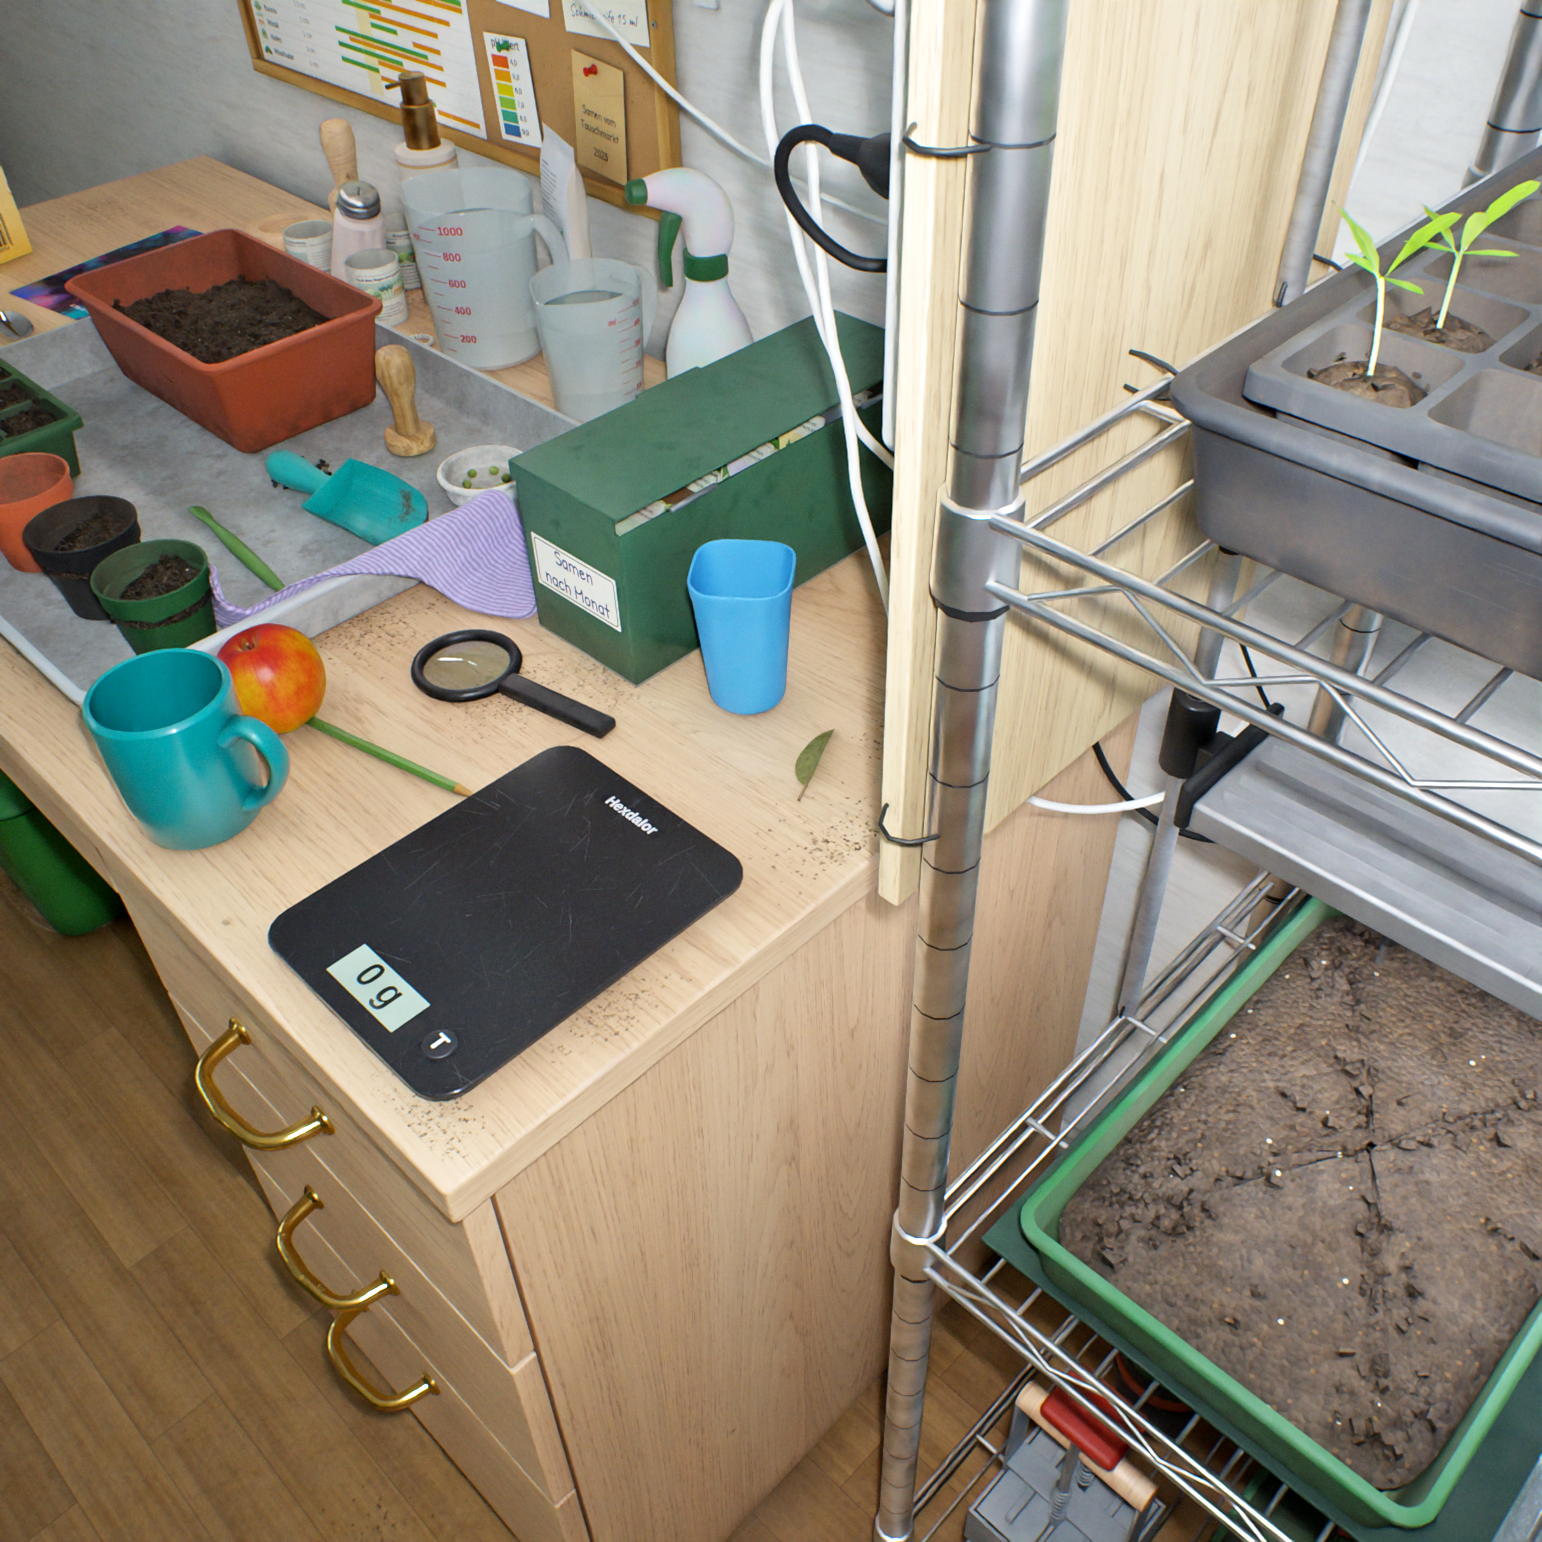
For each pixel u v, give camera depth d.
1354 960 0.891
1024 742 0.667
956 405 0.472
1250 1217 0.765
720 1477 1.169
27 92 2.105
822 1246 1.093
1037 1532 1.066
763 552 0.900
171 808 0.816
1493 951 0.652
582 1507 1.005
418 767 0.887
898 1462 1.018
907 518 0.515
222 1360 1.391
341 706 0.945
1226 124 0.540
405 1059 0.708
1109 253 0.523
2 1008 1.725
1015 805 0.693
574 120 1.244
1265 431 0.418
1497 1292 0.730
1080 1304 0.777
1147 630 0.711
